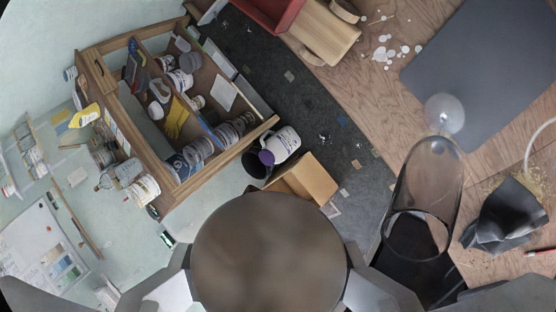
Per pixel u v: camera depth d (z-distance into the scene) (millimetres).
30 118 1128
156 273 79
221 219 67
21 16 611
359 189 1635
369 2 297
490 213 312
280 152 1560
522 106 238
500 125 268
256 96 1703
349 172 1615
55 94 1216
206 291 61
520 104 238
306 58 347
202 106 1823
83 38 1094
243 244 66
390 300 70
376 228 1713
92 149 1310
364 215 1716
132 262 1257
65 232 1092
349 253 95
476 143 301
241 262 64
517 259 324
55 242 1023
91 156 1266
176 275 80
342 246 69
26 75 885
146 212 1427
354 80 368
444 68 283
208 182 1733
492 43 229
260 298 62
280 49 1446
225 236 66
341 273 66
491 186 314
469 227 356
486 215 314
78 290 1001
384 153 398
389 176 1468
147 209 1329
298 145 1682
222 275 63
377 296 77
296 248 67
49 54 947
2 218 851
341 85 383
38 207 1028
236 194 1807
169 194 1116
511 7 191
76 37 1040
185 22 1673
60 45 976
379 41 318
